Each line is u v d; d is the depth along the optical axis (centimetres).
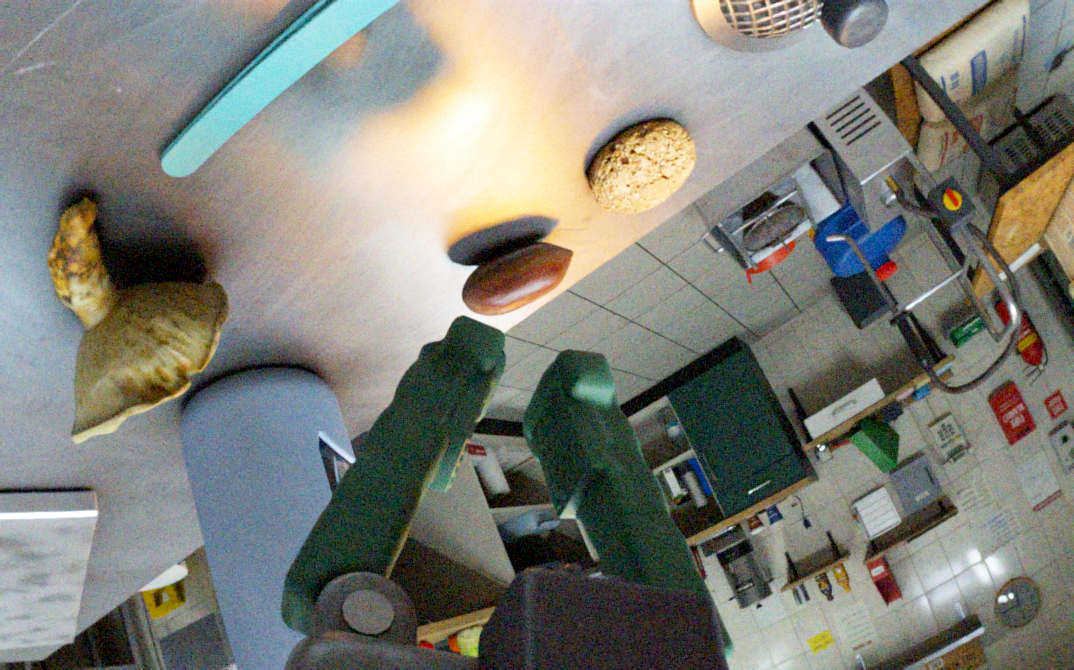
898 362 338.5
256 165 16.0
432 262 23.2
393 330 26.3
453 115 17.3
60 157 12.6
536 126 19.0
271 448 22.6
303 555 11.3
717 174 25.1
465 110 17.3
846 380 354.0
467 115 17.5
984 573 287.0
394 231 20.8
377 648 8.9
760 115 22.5
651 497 15.8
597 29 16.3
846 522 339.3
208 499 22.0
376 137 16.9
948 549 302.5
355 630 10.1
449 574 272.4
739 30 17.5
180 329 15.6
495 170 20.1
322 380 26.6
